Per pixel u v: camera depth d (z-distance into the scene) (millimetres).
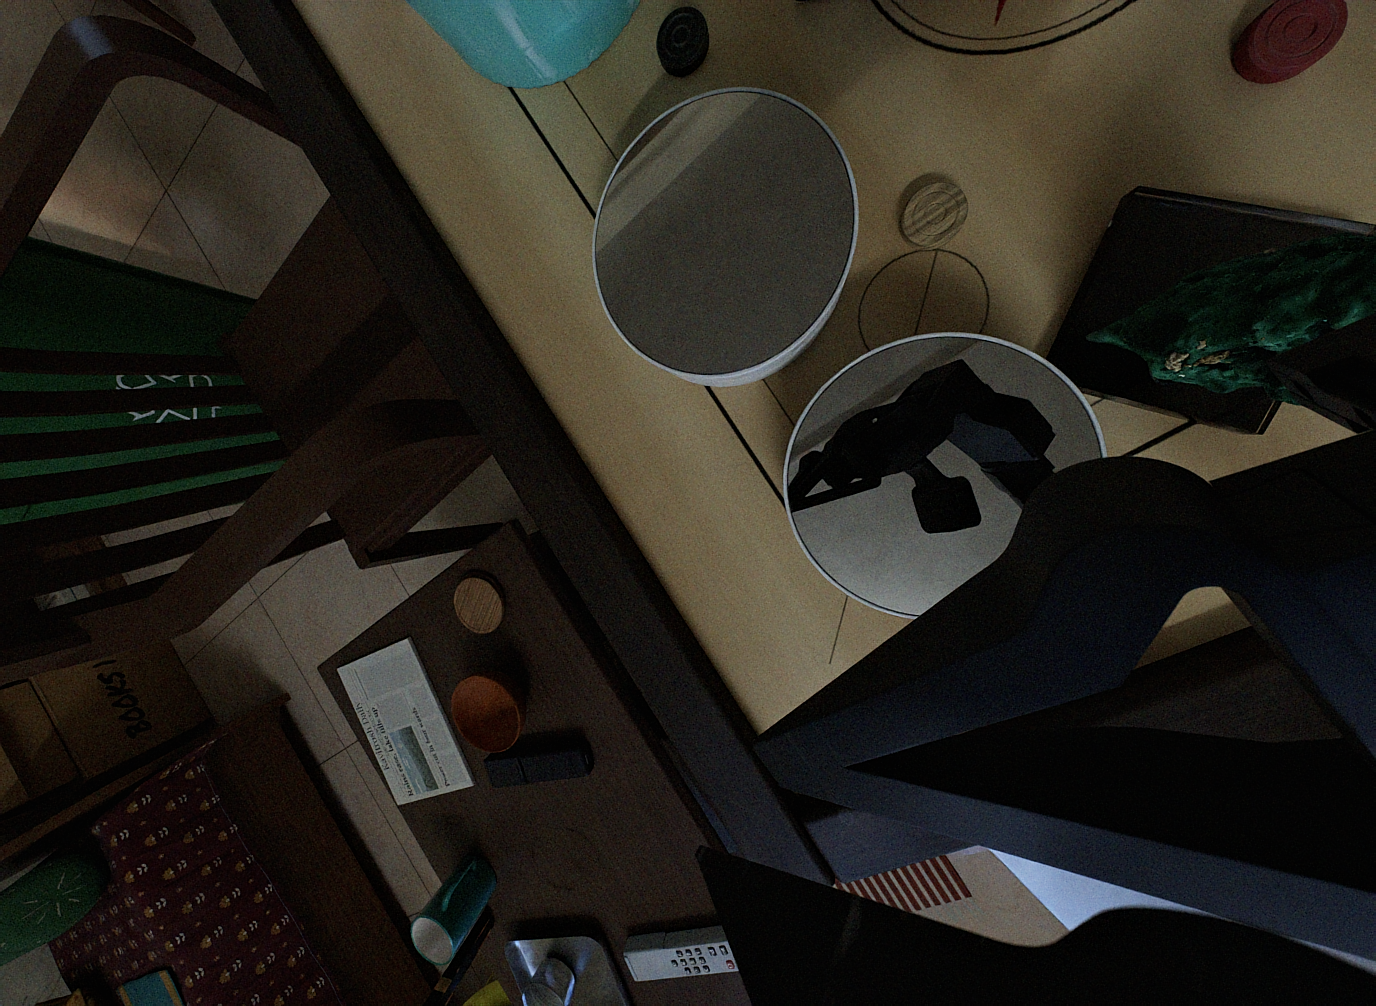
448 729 669
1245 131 180
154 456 808
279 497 389
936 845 232
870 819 240
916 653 61
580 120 257
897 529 197
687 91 238
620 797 603
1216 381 156
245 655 1462
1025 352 175
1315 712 182
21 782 1200
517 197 274
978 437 184
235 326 934
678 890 595
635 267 216
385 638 691
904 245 219
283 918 1148
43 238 1490
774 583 258
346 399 643
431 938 632
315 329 643
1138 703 200
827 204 189
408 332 597
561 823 638
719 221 202
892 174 217
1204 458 197
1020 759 61
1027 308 208
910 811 65
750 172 196
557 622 597
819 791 75
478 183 280
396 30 283
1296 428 187
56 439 522
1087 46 191
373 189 281
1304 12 166
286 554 610
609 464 279
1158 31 184
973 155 207
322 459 374
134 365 601
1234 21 177
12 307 649
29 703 1278
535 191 270
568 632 594
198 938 1035
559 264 272
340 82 297
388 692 694
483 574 615
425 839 722
